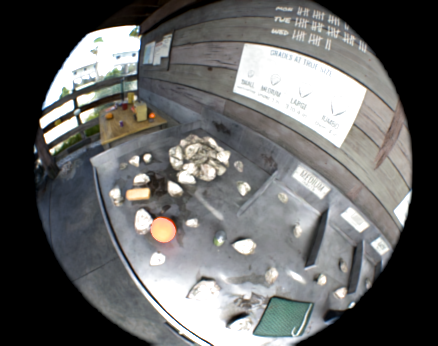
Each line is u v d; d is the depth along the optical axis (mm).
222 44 560
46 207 554
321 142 479
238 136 730
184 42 712
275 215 515
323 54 288
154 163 580
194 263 316
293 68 415
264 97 578
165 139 741
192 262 317
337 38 191
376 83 171
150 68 1178
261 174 671
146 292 198
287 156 578
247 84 603
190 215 435
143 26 901
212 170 549
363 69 190
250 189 580
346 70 255
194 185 537
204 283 258
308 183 544
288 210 545
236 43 510
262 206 541
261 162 695
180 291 240
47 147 697
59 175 1023
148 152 627
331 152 459
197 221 414
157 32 839
